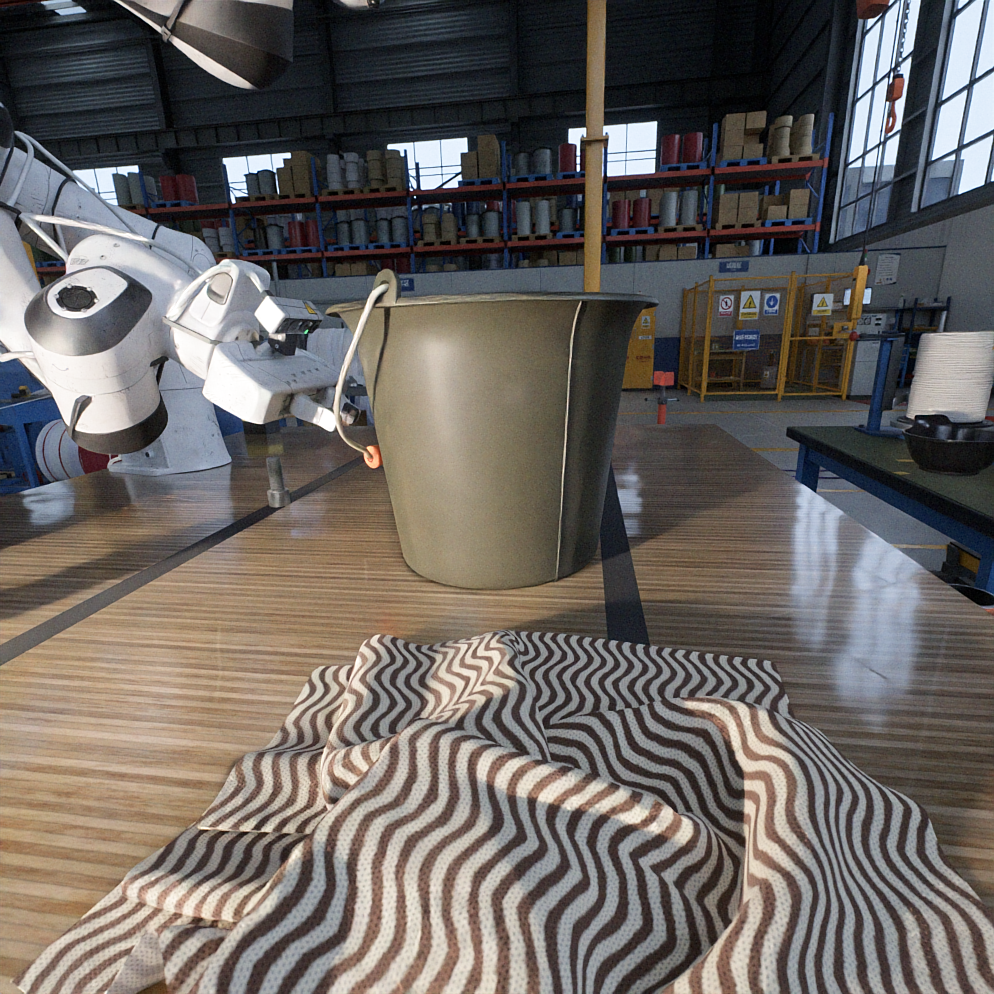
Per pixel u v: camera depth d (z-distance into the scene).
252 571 0.561
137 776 0.296
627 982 0.190
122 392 0.554
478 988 0.171
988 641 0.396
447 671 0.360
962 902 0.216
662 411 3.187
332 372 0.665
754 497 0.759
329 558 0.589
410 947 0.181
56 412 3.871
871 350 8.787
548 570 0.503
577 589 0.499
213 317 0.560
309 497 0.828
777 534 0.618
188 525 0.713
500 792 0.229
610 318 0.441
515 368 0.421
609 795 0.227
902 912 0.211
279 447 1.243
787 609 0.451
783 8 20.805
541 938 0.180
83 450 3.103
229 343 0.534
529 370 0.423
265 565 0.576
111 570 0.574
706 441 1.162
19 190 0.701
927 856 0.234
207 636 0.437
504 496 0.462
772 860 0.203
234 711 0.346
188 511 0.775
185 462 1.016
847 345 8.828
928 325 10.805
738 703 0.279
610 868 0.215
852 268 10.720
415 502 0.493
